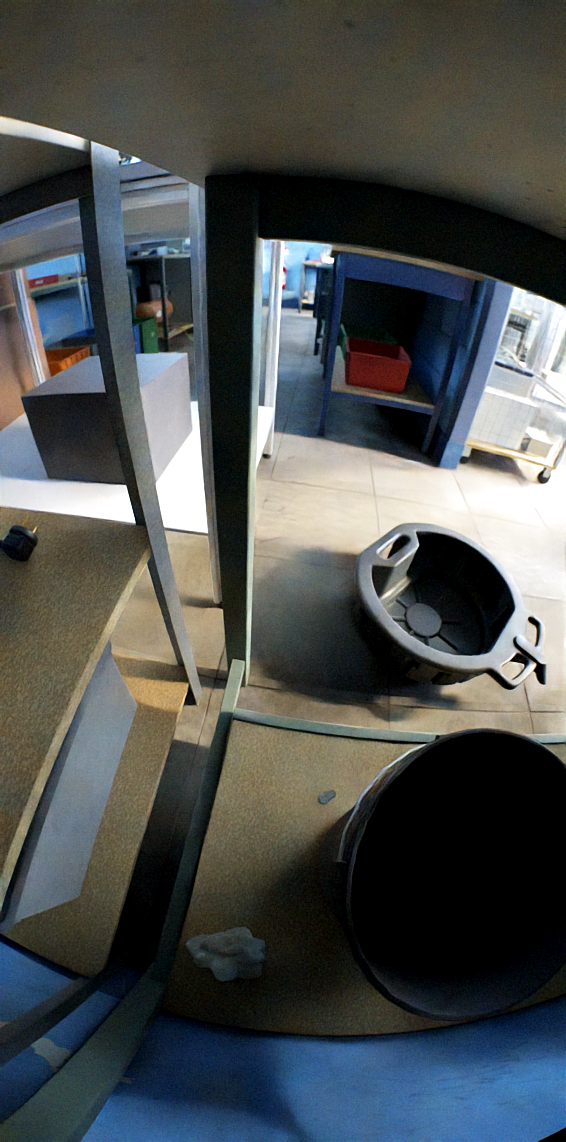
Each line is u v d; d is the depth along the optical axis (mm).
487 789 313
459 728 674
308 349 2858
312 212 184
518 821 270
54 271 1798
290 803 450
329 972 265
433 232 174
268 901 346
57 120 60
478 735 268
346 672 787
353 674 783
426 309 1639
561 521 1235
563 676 738
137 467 308
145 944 375
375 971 150
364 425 1719
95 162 127
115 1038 122
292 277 4750
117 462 846
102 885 369
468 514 1225
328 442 1559
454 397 1292
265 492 1270
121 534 386
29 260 921
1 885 144
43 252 882
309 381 2180
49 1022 126
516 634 668
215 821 429
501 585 814
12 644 280
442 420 1429
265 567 1015
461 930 226
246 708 725
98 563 354
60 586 331
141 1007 189
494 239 163
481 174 95
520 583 981
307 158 129
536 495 1365
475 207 150
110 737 473
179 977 258
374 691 752
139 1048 140
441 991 132
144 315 2623
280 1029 202
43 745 221
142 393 726
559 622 867
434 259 189
